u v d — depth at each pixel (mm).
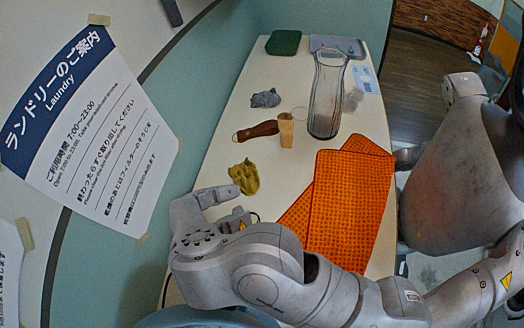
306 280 145
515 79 78
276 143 496
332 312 108
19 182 111
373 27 657
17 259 92
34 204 130
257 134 505
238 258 121
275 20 758
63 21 122
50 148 150
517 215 90
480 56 1782
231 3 524
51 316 115
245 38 689
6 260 76
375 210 364
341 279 123
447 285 121
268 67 659
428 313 108
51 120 147
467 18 1501
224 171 479
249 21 697
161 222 380
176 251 142
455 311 92
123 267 273
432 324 100
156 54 301
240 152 499
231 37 576
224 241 149
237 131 511
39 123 131
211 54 484
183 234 158
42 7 84
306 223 389
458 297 99
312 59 654
